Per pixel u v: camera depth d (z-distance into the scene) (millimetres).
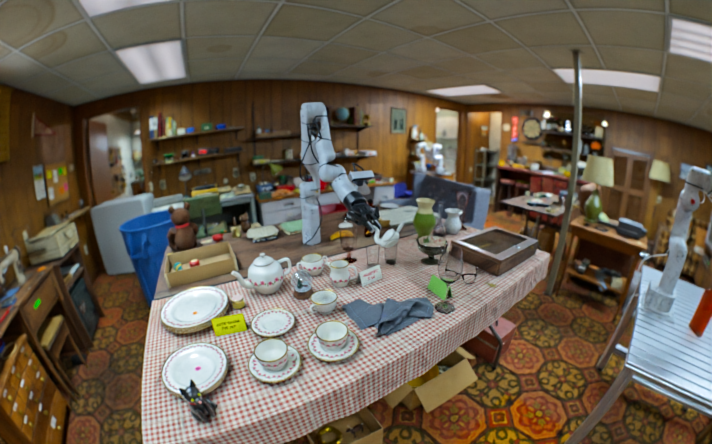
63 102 1262
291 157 3478
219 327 703
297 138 3563
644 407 799
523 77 2616
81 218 1924
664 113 1988
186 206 1240
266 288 913
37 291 654
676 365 379
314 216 1384
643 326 587
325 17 1453
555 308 1946
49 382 504
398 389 1159
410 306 839
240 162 3192
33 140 845
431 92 4315
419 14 1411
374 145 4345
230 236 1528
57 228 1047
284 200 3118
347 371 618
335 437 1000
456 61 2429
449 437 1013
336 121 3830
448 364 1428
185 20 1052
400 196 4849
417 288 1008
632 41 904
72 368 891
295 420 509
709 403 190
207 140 2846
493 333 1390
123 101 2000
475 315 862
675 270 562
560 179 3683
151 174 2512
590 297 2026
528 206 2324
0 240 463
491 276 1080
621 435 715
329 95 3633
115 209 2092
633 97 1993
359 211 935
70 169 1627
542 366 1373
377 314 821
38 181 999
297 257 1265
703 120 1377
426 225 1389
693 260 1790
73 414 588
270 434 476
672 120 2086
